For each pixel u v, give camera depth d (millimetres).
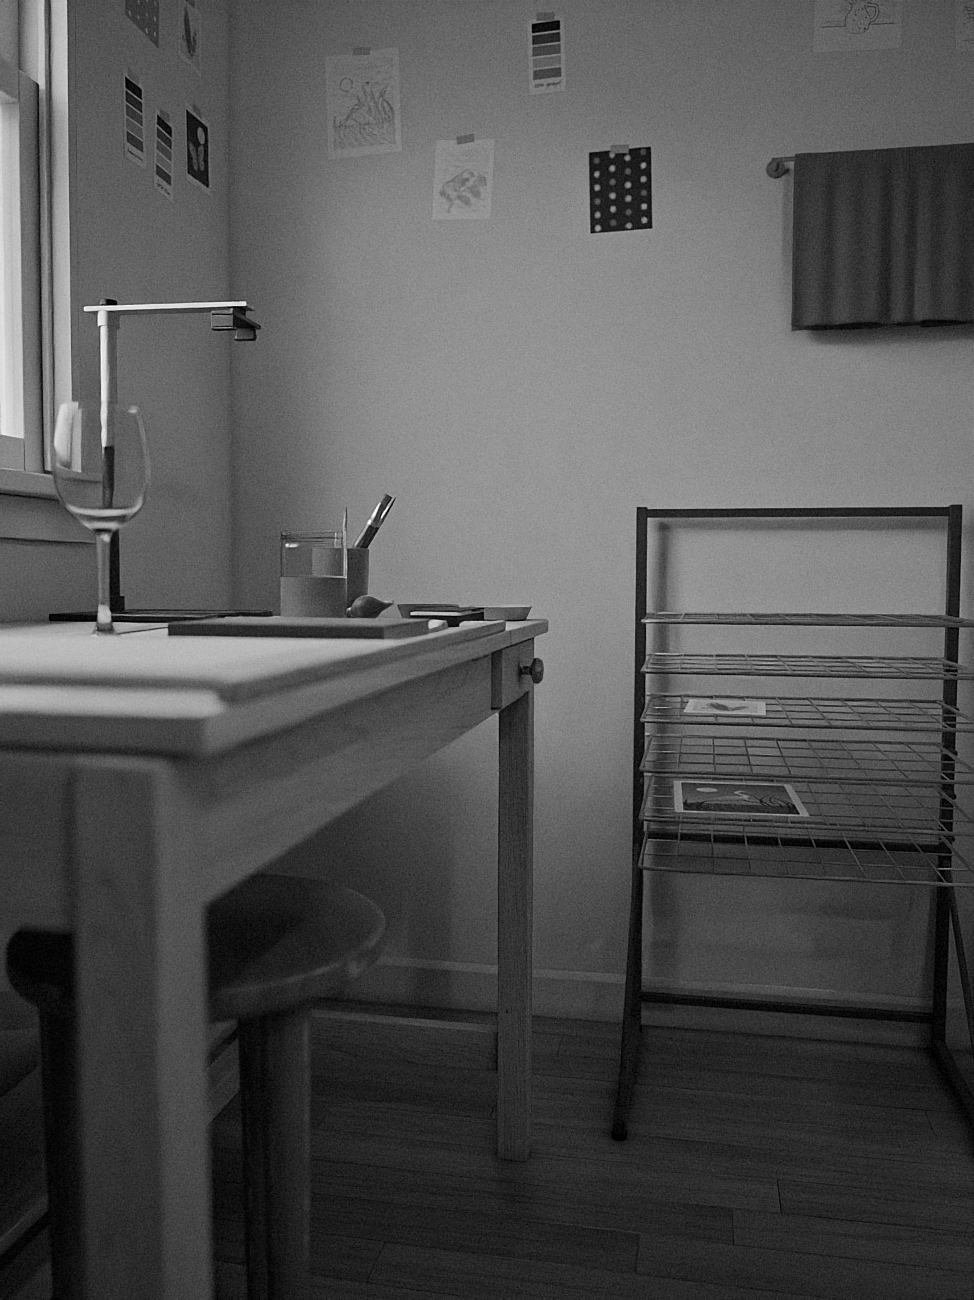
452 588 2080
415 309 2063
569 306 2004
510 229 2017
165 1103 492
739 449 1957
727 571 1974
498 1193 1481
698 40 1929
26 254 1561
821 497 1933
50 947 861
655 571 2000
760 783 1984
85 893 492
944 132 1856
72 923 503
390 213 2062
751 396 1947
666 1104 1734
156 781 482
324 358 2105
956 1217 1421
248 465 2150
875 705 1935
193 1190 519
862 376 1907
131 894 487
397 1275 1303
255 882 1048
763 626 1967
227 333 2126
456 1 2012
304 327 2109
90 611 1518
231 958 839
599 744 2040
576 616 2035
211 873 553
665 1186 1499
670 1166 1550
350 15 2055
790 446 1939
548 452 2027
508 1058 1555
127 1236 498
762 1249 1355
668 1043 1963
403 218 2057
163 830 486
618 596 2017
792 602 1954
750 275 1935
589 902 2062
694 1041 1971
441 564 2082
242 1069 1041
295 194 2097
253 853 605
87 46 1624
